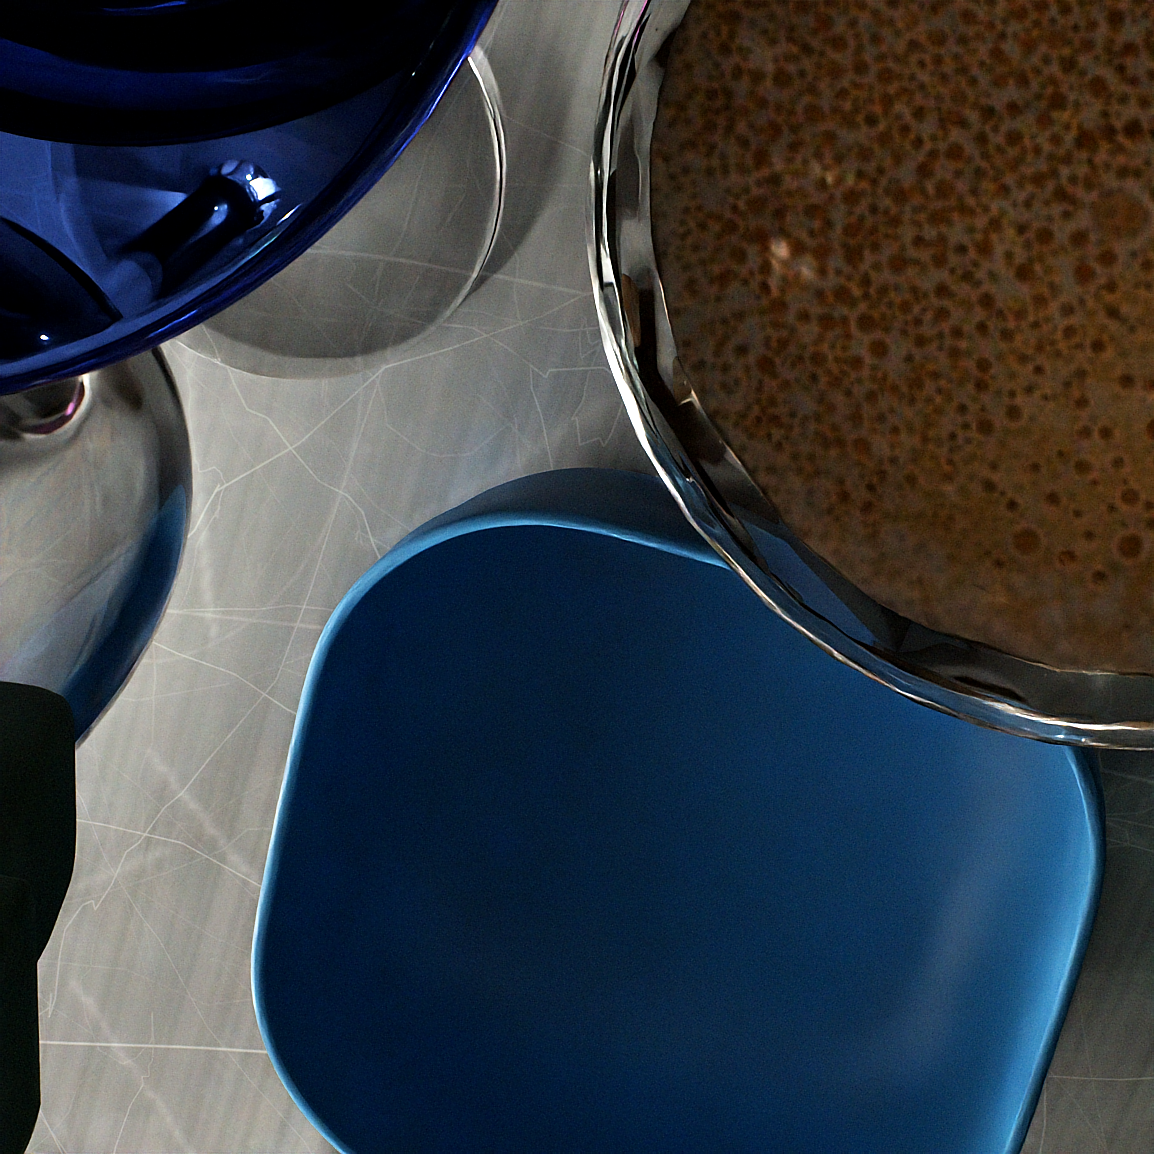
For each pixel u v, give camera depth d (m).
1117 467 0.298
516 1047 0.441
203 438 0.435
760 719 0.426
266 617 0.443
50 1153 0.483
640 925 0.441
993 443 0.299
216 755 0.452
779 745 0.427
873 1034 0.437
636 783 0.434
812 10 0.289
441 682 0.428
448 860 0.441
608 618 0.425
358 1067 0.426
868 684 0.421
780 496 0.304
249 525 0.438
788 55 0.291
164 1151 0.479
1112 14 0.283
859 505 0.304
